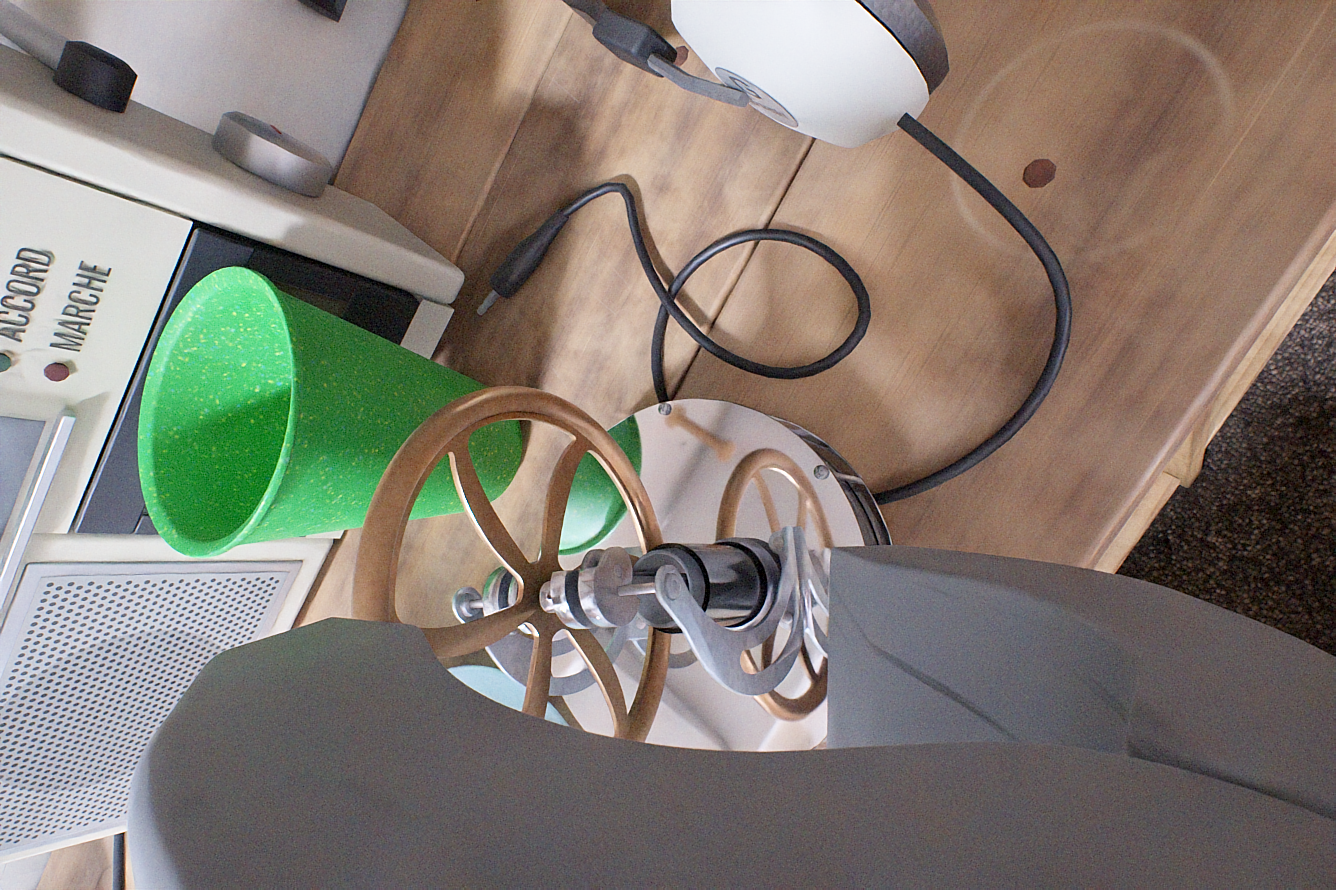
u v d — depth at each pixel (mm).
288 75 365
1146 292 187
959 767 50
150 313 240
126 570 281
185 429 251
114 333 236
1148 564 784
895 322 220
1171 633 70
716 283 256
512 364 304
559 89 307
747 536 210
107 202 217
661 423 230
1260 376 751
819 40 174
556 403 176
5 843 309
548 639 164
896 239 223
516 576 160
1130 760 51
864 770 50
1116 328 189
